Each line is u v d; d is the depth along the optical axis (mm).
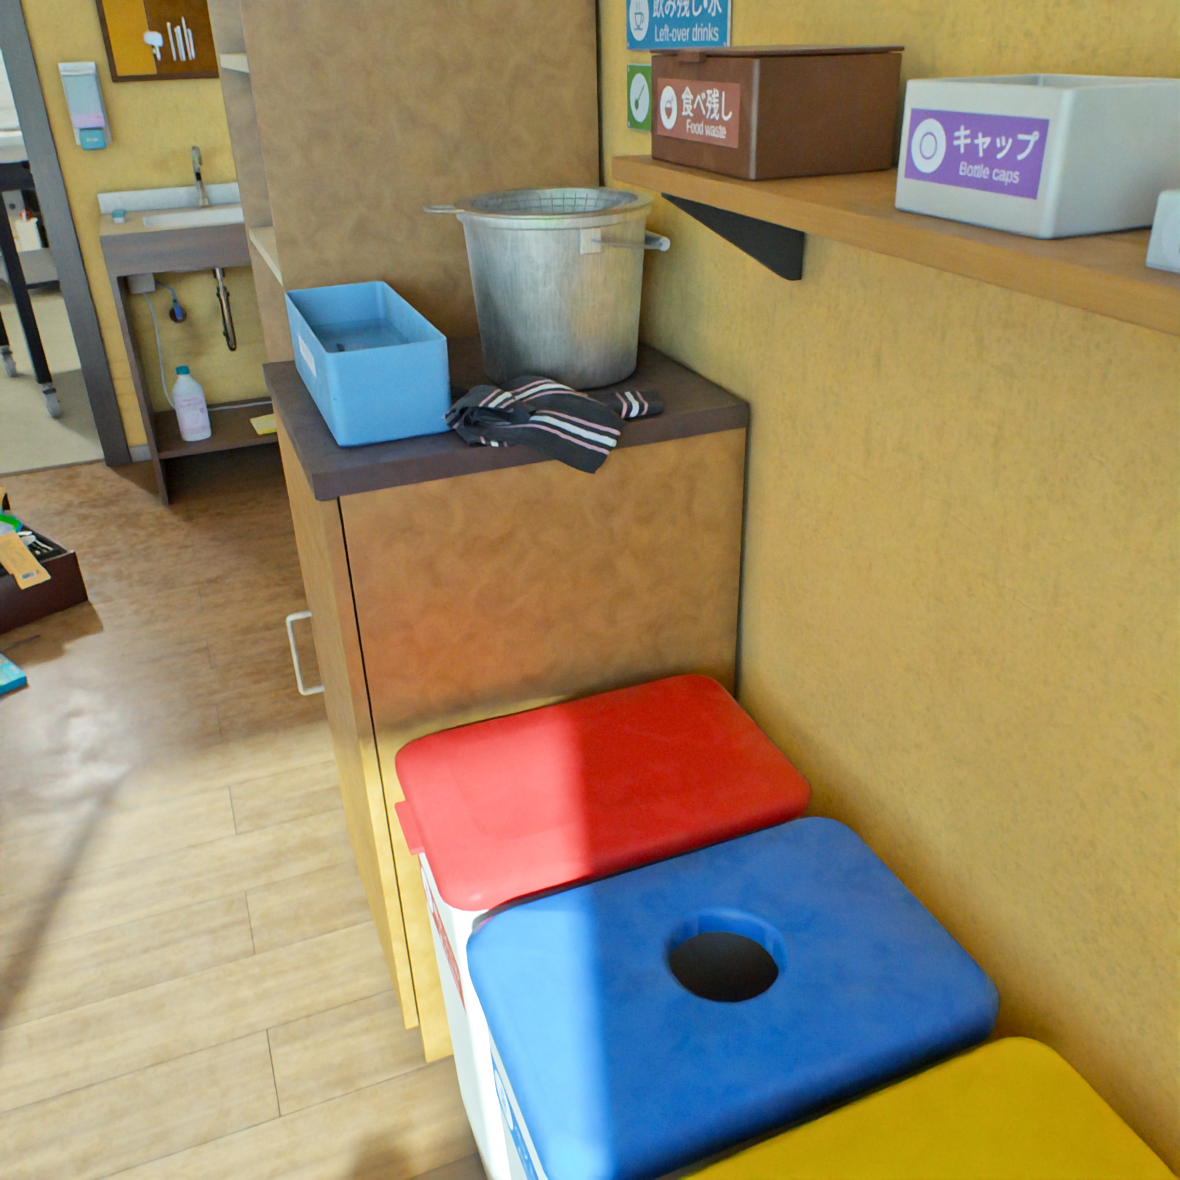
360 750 1182
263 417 3374
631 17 1257
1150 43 635
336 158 1296
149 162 3185
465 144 1346
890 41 851
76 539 3000
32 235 5756
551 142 1386
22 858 1826
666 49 879
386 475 1046
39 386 3954
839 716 1142
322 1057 1455
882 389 955
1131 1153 708
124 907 1717
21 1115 1384
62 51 2982
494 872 971
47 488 3353
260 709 2216
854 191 737
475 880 964
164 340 3420
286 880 1764
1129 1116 839
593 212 1114
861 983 843
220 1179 1300
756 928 911
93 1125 1369
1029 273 529
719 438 1180
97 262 3249
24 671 2374
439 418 1098
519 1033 812
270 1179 1299
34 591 2558
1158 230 484
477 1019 1056
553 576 1176
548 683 1238
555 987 848
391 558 1092
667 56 879
